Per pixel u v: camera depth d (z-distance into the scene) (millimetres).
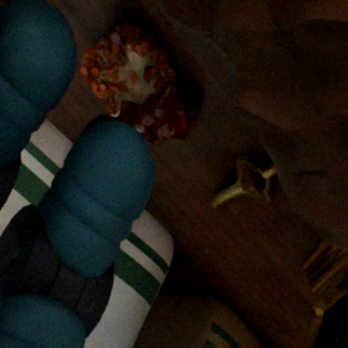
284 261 289
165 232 323
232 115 223
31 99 81
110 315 297
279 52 88
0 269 88
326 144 99
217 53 95
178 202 295
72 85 260
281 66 91
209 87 217
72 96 267
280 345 373
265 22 82
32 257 84
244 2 82
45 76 81
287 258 285
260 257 297
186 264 347
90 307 89
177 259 348
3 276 87
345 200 108
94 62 216
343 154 99
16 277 84
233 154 242
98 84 226
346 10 75
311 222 119
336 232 116
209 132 238
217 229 297
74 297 88
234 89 98
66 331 85
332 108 88
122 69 216
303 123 95
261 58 91
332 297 243
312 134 97
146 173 88
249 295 338
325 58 84
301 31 80
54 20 82
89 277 89
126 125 90
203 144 246
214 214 287
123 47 207
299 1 77
